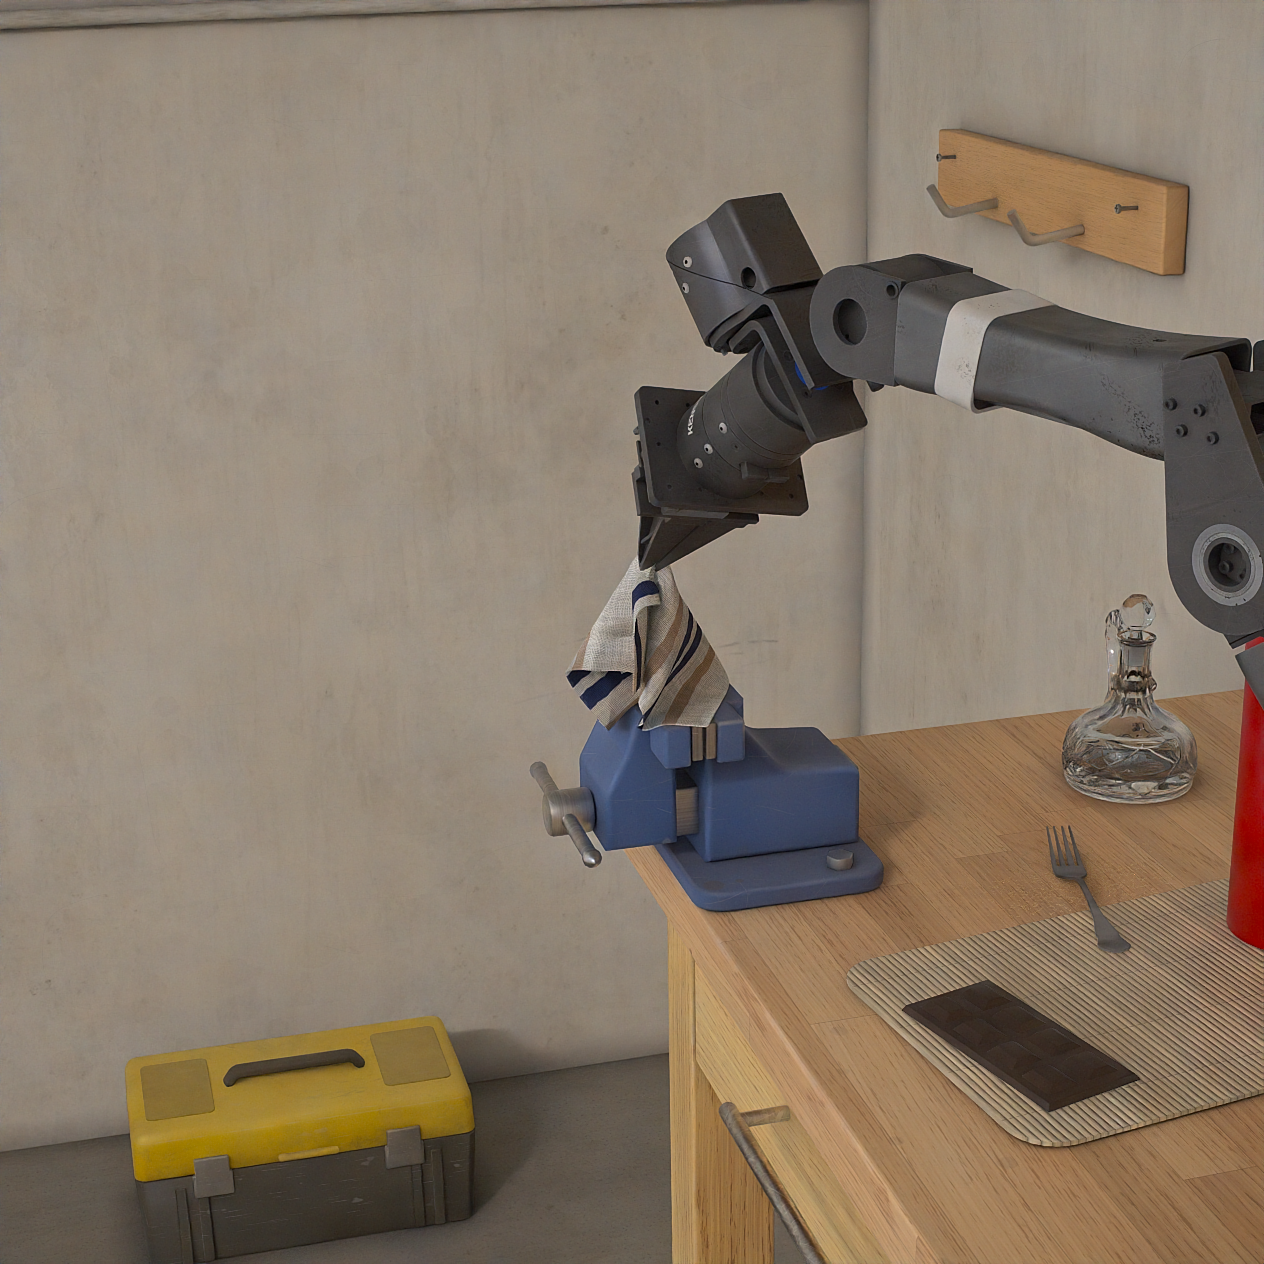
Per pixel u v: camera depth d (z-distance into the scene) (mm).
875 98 2654
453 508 2699
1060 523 2280
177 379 2562
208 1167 2519
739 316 1189
